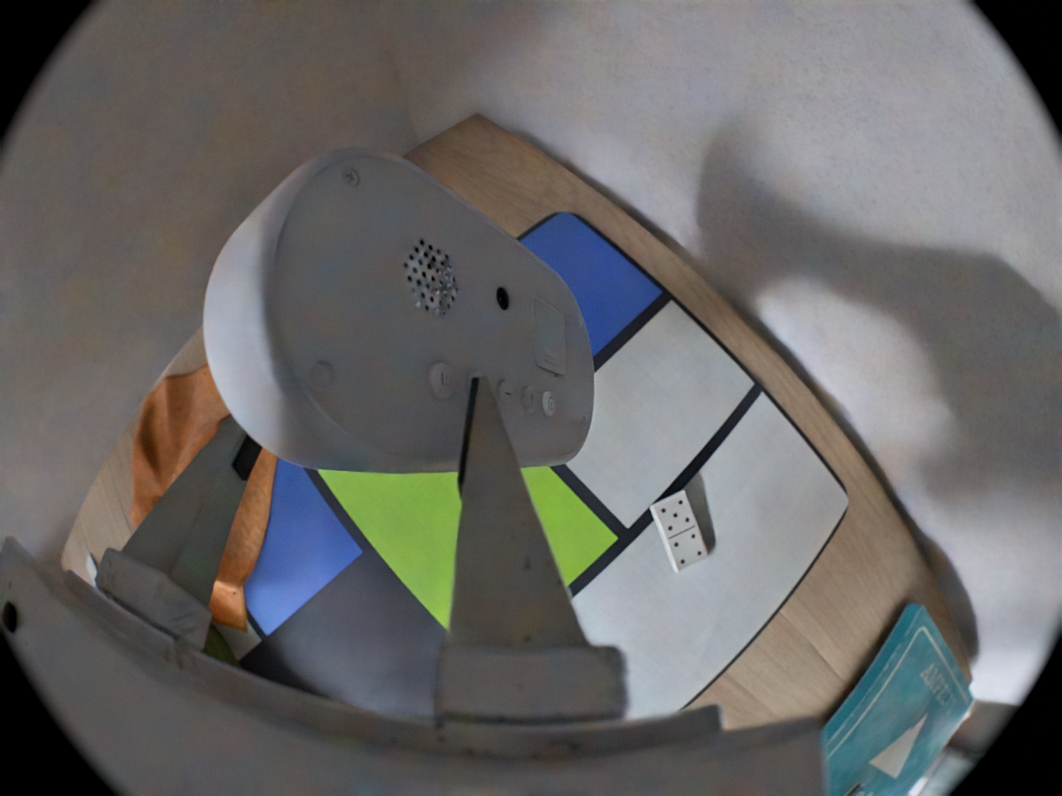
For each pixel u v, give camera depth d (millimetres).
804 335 265
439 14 278
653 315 283
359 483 250
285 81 319
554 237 301
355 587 231
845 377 250
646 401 266
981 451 147
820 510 242
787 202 201
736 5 121
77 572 205
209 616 57
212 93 255
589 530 243
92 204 209
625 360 274
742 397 267
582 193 317
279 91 324
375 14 319
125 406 421
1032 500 100
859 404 251
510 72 296
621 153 288
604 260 296
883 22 66
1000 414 123
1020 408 104
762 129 177
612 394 267
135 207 269
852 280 195
